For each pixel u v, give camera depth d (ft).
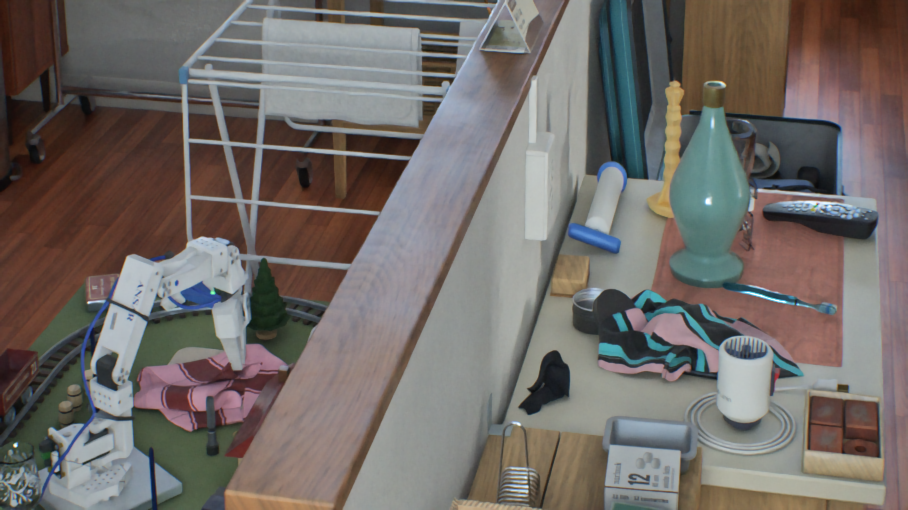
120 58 19.339
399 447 6.082
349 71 11.090
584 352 8.621
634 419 7.569
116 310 7.766
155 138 18.704
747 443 7.872
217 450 8.102
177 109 19.356
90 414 8.435
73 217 16.949
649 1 12.219
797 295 9.129
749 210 9.548
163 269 7.975
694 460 7.474
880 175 17.673
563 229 10.044
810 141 12.298
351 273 6.531
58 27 18.319
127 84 19.392
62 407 8.289
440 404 6.762
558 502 7.203
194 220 16.865
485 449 7.565
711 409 8.134
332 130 12.386
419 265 6.585
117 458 7.990
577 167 10.503
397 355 5.978
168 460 8.069
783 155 12.373
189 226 10.616
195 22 19.008
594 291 8.945
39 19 18.578
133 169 17.972
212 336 9.115
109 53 19.349
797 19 21.986
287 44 10.832
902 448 13.171
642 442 7.564
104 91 18.385
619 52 10.654
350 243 16.385
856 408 7.952
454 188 7.209
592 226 9.652
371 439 5.602
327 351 6.007
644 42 12.104
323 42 11.066
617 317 8.689
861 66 20.469
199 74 10.389
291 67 11.167
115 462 7.961
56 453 7.569
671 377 8.365
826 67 20.449
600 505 7.181
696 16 16.648
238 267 8.194
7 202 17.273
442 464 6.878
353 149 18.389
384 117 11.138
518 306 8.555
